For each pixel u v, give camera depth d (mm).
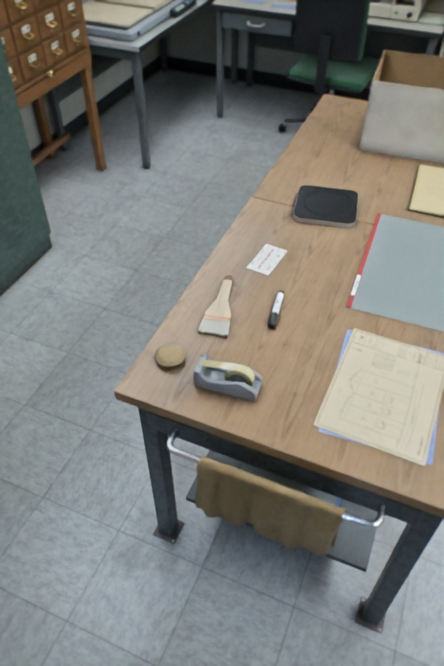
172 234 3041
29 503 1938
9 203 2535
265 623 1667
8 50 2463
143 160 3487
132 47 2992
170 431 1314
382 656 1606
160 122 3987
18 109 2422
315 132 2199
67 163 3581
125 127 3933
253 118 4031
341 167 2009
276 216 1793
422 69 2116
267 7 3447
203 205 3240
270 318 1443
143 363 1355
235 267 1612
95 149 3421
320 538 1219
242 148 3718
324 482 1196
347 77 3388
